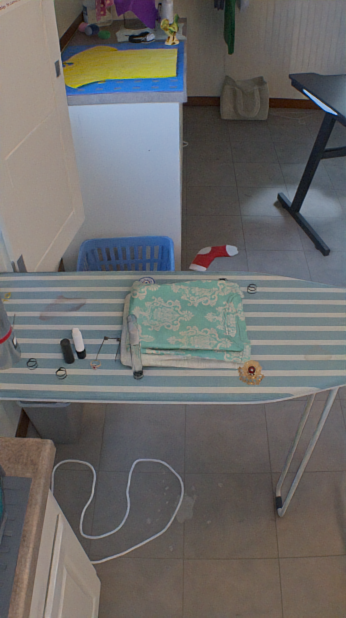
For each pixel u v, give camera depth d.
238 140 3.330
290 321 0.952
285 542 1.499
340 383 0.855
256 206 2.763
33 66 1.008
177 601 1.384
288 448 1.734
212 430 1.796
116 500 1.618
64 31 2.213
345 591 1.377
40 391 0.853
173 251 2.094
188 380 0.863
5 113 0.945
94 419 1.839
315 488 1.623
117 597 1.395
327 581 1.403
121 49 2.116
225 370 0.876
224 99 3.457
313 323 0.947
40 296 1.017
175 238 2.226
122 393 0.848
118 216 2.144
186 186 2.920
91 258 2.214
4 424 1.599
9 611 0.587
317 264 2.411
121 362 0.879
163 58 1.967
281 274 2.365
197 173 3.023
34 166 1.115
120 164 1.953
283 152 3.207
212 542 1.511
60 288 1.032
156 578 1.435
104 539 1.524
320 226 2.628
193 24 3.278
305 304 0.982
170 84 1.770
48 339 0.935
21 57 0.952
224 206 2.766
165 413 1.852
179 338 0.896
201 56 3.458
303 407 1.850
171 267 2.020
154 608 1.371
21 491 0.705
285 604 1.364
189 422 1.822
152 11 2.291
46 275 1.061
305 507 1.578
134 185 2.026
